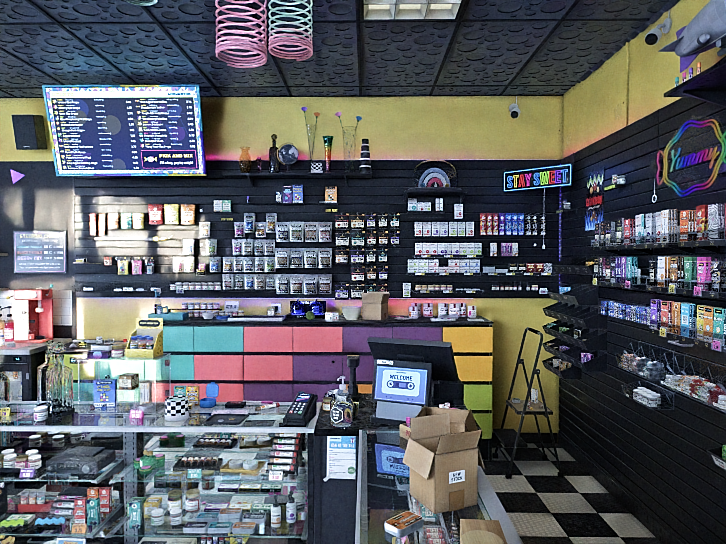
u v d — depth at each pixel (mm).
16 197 4811
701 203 2734
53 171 4800
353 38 3508
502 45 3628
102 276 4794
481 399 4293
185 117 4334
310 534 2160
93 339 4743
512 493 3746
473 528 1196
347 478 2157
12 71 4133
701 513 2732
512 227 4689
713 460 2403
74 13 3163
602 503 3593
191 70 4108
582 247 4237
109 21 3270
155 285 4788
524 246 4728
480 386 4291
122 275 4791
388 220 4742
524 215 4722
